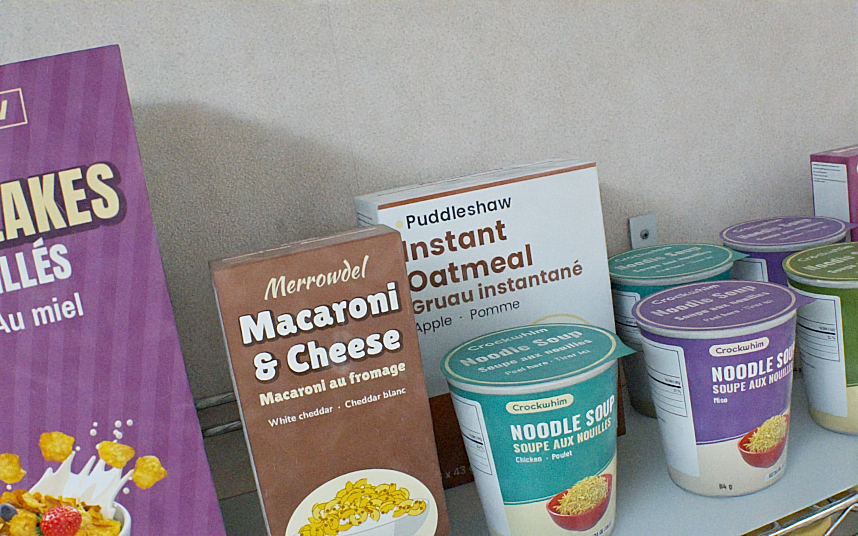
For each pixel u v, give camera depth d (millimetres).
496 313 548
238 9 577
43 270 370
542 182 545
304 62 596
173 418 400
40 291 370
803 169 747
